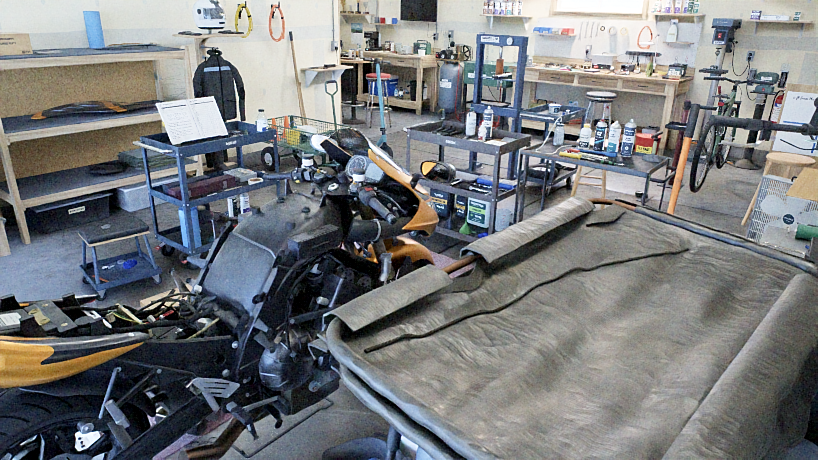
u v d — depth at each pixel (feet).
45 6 14.229
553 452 2.719
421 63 29.286
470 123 13.500
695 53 22.741
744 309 4.155
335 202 7.185
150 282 11.866
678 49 23.079
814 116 5.526
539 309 4.038
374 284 7.347
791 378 3.171
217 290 6.593
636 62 24.072
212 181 12.735
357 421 8.063
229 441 6.345
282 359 6.309
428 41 30.501
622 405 3.173
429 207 7.791
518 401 3.095
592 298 4.284
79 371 4.843
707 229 4.967
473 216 14.045
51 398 5.131
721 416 2.792
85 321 5.142
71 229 14.467
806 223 13.456
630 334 3.827
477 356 3.496
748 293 4.341
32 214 14.170
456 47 28.097
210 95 17.240
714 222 15.915
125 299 11.177
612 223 5.280
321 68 21.131
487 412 2.942
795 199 13.441
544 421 2.952
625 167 10.907
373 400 3.114
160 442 5.709
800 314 3.694
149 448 5.631
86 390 5.269
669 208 8.435
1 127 12.555
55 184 14.286
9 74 13.964
